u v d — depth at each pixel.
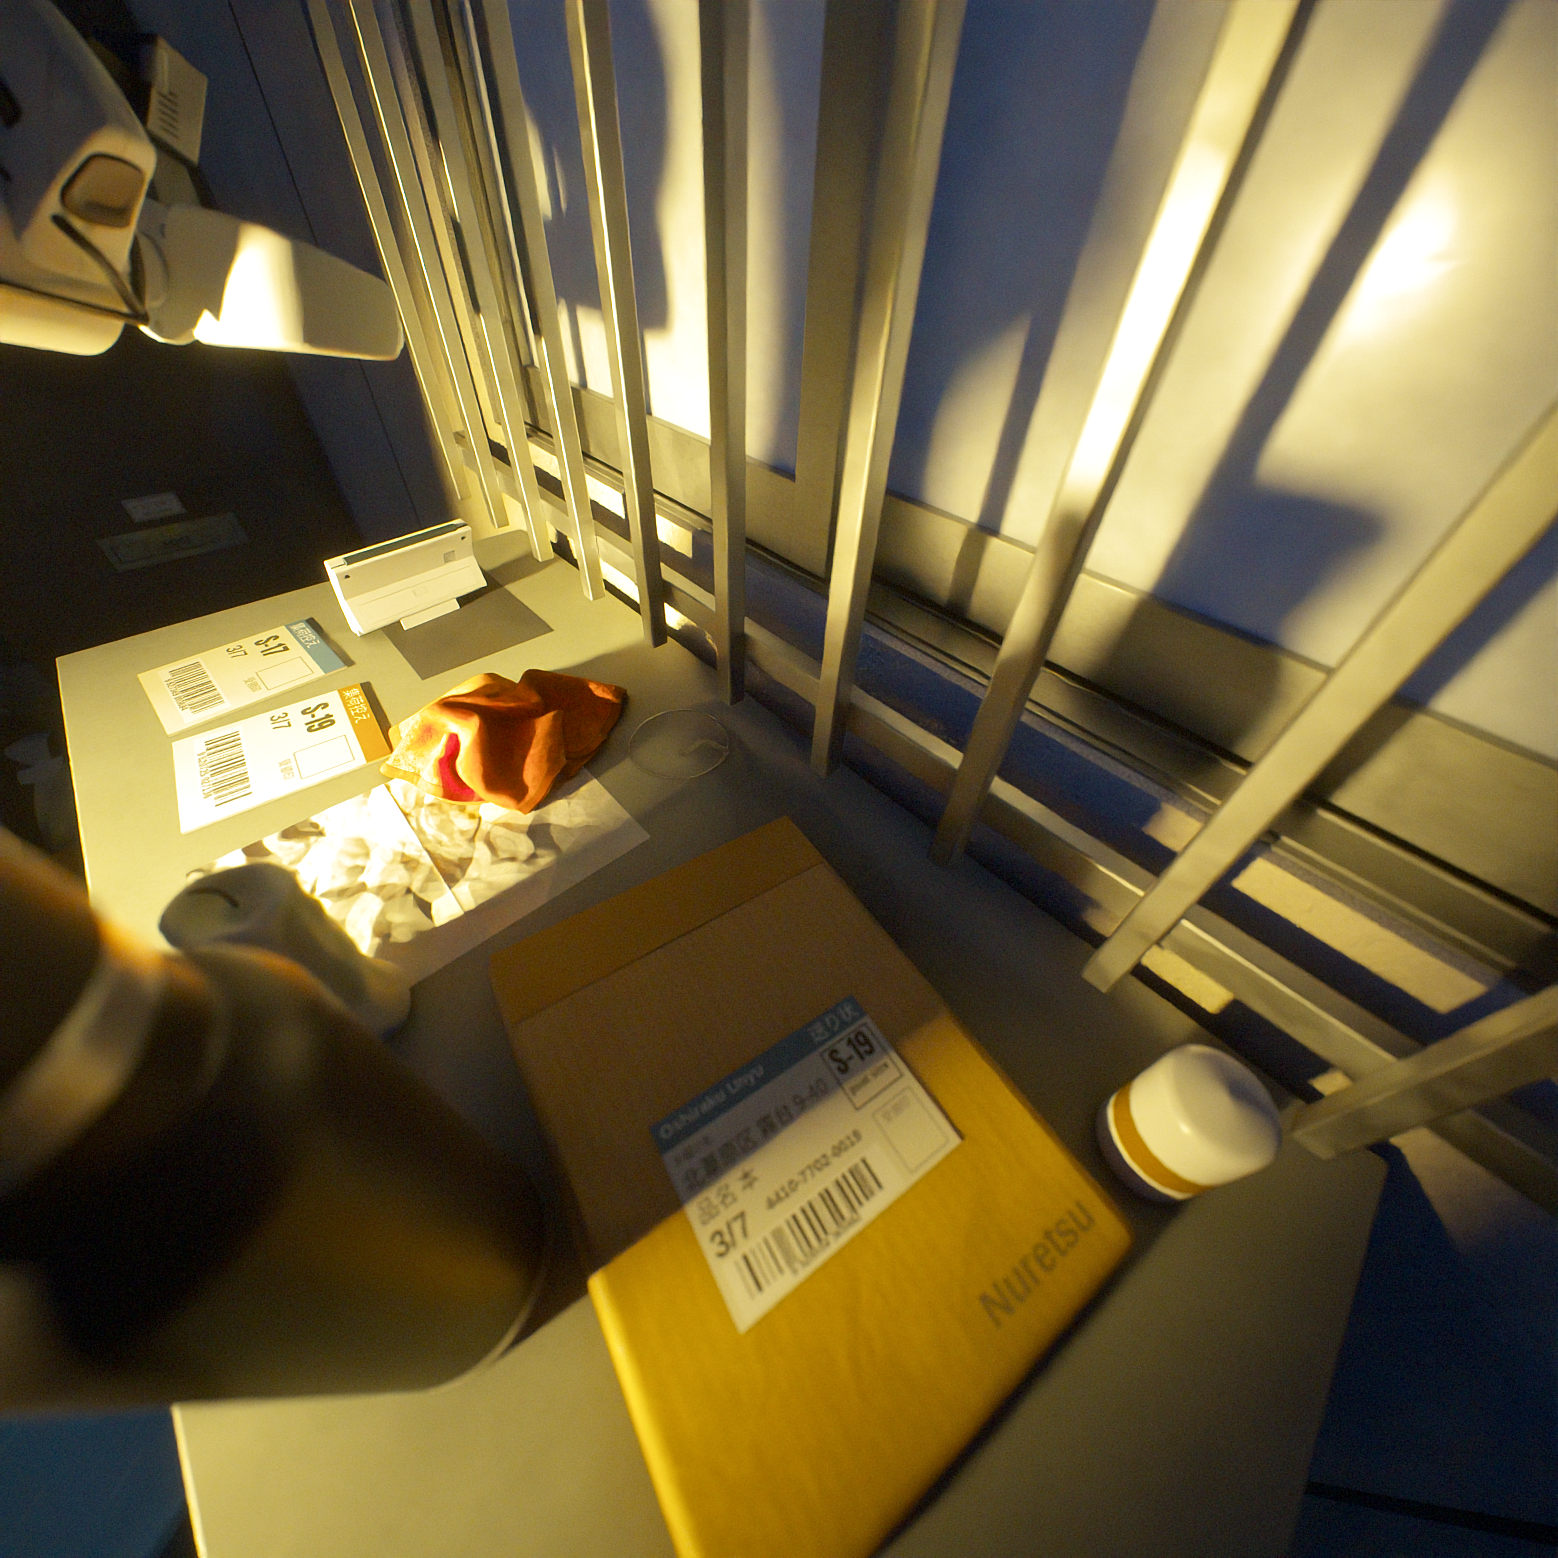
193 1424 0.212
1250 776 0.215
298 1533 0.196
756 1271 0.232
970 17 0.276
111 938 0.091
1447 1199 0.294
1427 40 0.193
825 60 0.285
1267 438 0.269
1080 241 0.285
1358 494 0.256
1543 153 0.188
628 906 0.343
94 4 1.024
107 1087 0.085
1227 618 0.313
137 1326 0.090
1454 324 0.217
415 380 0.826
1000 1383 0.214
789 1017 0.303
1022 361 0.328
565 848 0.401
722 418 0.329
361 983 0.288
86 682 0.497
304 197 0.822
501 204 0.549
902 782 0.455
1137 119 0.252
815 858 0.374
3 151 0.223
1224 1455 0.220
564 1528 0.200
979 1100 0.280
